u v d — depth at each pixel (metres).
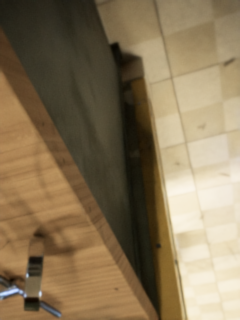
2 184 0.374
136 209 0.907
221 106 1.408
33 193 0.385
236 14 1.152
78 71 0.629
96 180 0.585
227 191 1.773
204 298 2.627
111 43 1.216
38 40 0.458
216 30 1.189
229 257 2.220
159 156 1.093
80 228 0.432
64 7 0.632
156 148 1.024
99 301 0.575
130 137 1.058
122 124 0.982
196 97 1.376
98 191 0.582
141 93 1.151
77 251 0.468
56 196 0.389
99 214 0.465
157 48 1.231
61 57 0.544
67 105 0.519
